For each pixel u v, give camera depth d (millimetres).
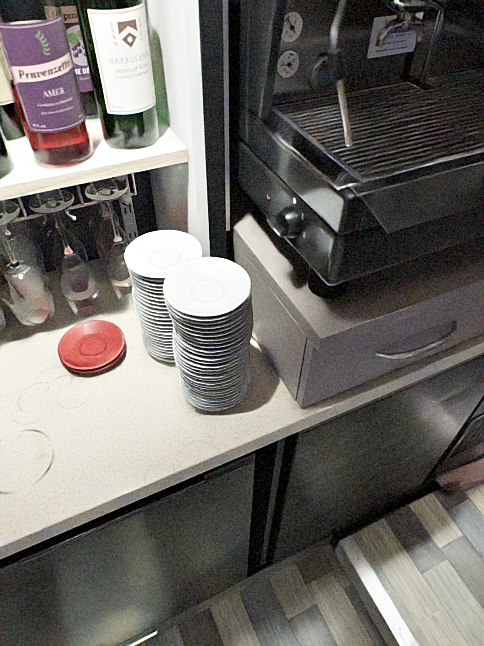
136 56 584
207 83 598
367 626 1439
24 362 837
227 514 969
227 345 640
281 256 744
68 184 630
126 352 855
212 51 574
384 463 1212
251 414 767
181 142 682
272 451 935
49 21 511
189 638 1413
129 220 997
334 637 1418
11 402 778
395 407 971
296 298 677
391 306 667
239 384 736
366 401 826
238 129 686
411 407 1013
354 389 803
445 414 1154
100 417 760
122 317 917
